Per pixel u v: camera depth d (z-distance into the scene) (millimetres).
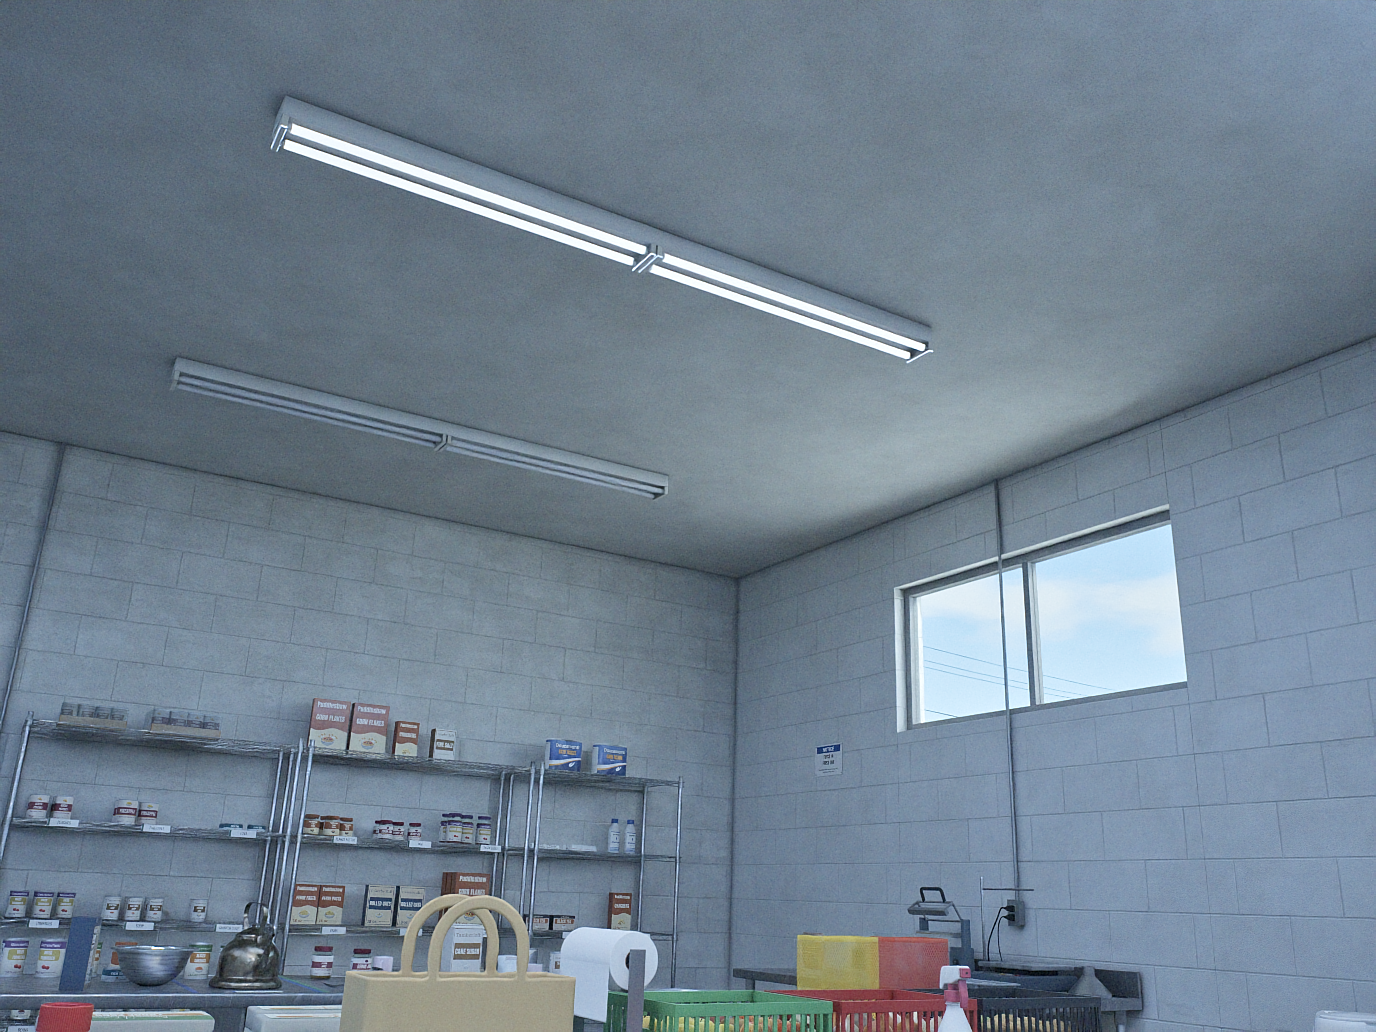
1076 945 4907
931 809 5822
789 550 7179
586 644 7113
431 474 6094
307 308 4386
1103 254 3830
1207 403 4881
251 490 6286
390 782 6269
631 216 3717
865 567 6676
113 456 5959
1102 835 4906
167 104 3255
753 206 3639
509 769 6147
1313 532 4356
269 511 6308
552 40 2960
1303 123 3159
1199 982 4390
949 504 6160
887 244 3821
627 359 4708
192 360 4856
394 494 6424
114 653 5722
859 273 4003
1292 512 4447
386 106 3233
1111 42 2894
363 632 6406
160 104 3256
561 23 2901
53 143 3445
